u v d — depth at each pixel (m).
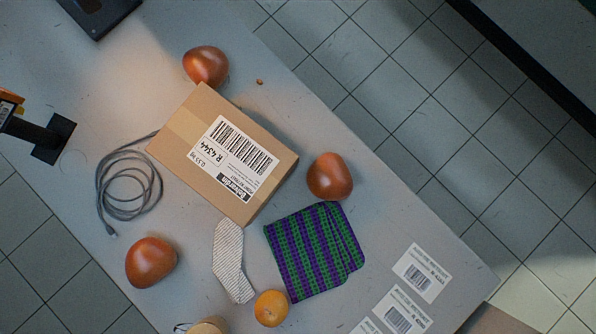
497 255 1.552
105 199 0.659
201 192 0.577
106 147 0.676
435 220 0.662
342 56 1.665
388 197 0.667
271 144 0.588
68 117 0.683
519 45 1.504
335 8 1.695
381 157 1.605
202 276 0.647
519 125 1.627
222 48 0.703
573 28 1.265
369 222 0.661
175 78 0.694
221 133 0.589
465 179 1.594
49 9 0.711
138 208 0.656
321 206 0.644
